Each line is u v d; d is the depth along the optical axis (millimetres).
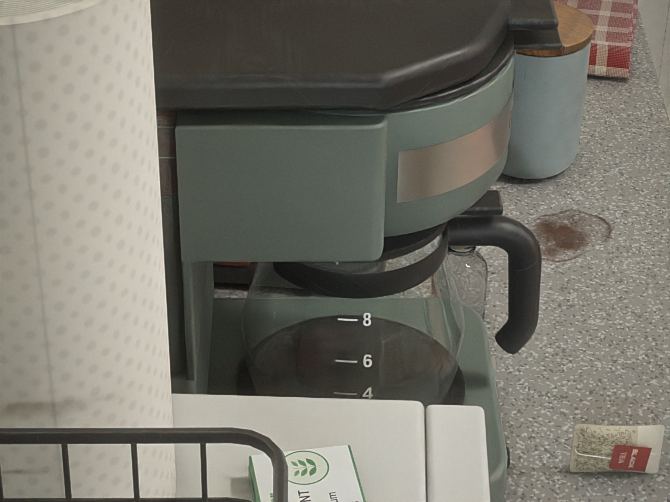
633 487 1077
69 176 637
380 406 852
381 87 835
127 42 632
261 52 852
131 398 717
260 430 835
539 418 1133
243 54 850
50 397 690
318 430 836
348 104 839
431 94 863
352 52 853
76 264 660
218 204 871
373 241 887
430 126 870
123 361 703
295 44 860
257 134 848
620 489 1075
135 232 678
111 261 671
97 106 630
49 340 674
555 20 901
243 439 665
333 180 865
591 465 1081
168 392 756
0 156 623
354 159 858
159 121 1195
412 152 874
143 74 652
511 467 1091
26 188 632
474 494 801
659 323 1225
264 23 880
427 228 920
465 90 872
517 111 1342
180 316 986
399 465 815
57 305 666
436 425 843
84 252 659
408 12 892
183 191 866
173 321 982
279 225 880
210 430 666
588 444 1071
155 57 846
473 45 864
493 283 1265
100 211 655
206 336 1041
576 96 1346
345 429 837
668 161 1419
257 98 836
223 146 851
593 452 1073
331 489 779
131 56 637
